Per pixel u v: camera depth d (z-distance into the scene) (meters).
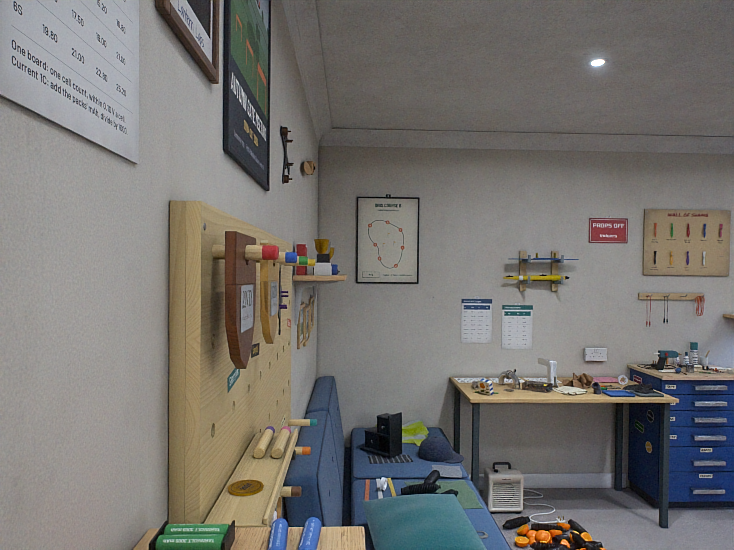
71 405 0.405
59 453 0.388
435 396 3.440
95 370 0.442
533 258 3.367
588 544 2.553
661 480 2.943
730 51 2.112
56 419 0.384
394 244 3.406
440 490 2.410
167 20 0.595
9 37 0.322
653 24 1.891
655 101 2.729
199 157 0.739
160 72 0.585
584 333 3.473
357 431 3.291
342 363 3.411
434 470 2.531
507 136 3.385
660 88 2.539
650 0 1.726
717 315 3.508
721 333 3.512
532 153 3.438
